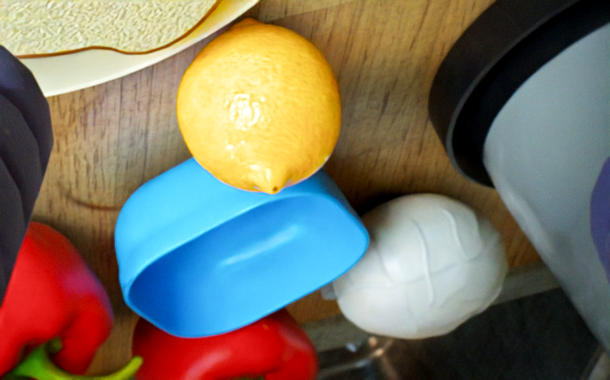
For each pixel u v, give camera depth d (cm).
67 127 68.7
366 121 76.3
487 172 76.3
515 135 71.6
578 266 69.6
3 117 10.0
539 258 94.6
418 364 138.8
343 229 76.7
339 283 82.0
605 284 68.3
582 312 71.1
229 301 78.1
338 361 142.3
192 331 76.9
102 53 62.4
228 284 78.5
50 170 70.9
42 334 67.9
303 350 80.0
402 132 78.2
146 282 75.4
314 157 62.8
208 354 78.1
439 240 79.7
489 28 71.3
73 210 74.1
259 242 78.5
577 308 71.7
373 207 83.2
